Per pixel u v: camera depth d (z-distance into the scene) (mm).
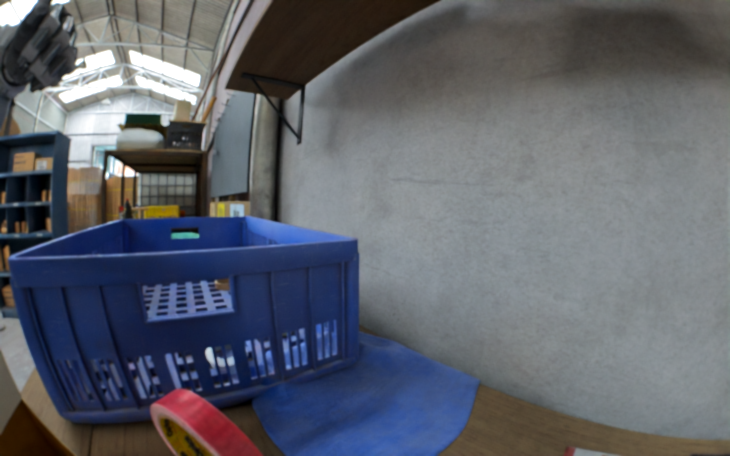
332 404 251
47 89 3530
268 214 923
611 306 214
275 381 259
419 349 452
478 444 184
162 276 180
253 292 246
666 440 75
